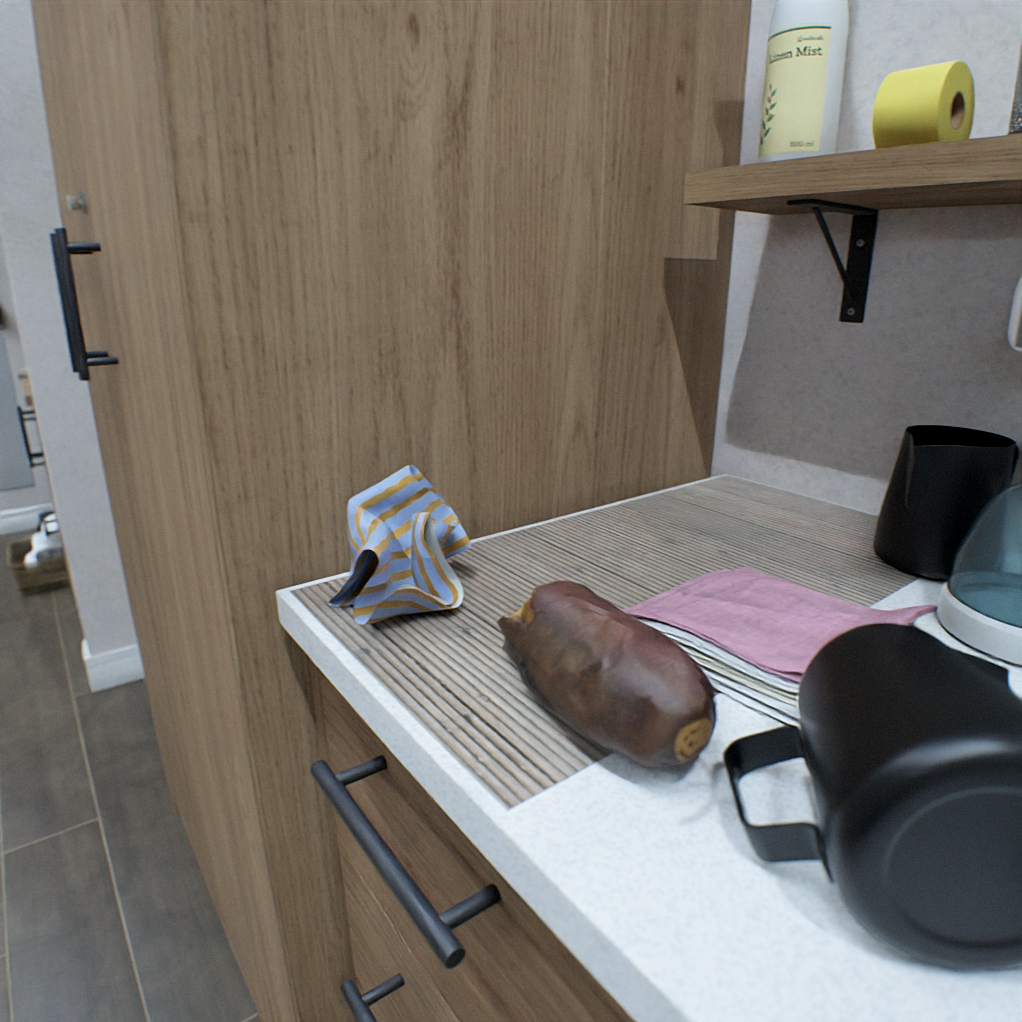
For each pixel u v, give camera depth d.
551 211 0.593
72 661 2.059
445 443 0.591
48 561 2.542
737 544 0.599
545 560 0.565
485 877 0.358
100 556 1.842
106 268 0.733
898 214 0.605
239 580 0.512
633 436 0.733
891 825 0.208
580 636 0.345
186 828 1.303
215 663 0.620
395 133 0.492
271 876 0.613
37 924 1.191
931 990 0.215
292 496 0.520
